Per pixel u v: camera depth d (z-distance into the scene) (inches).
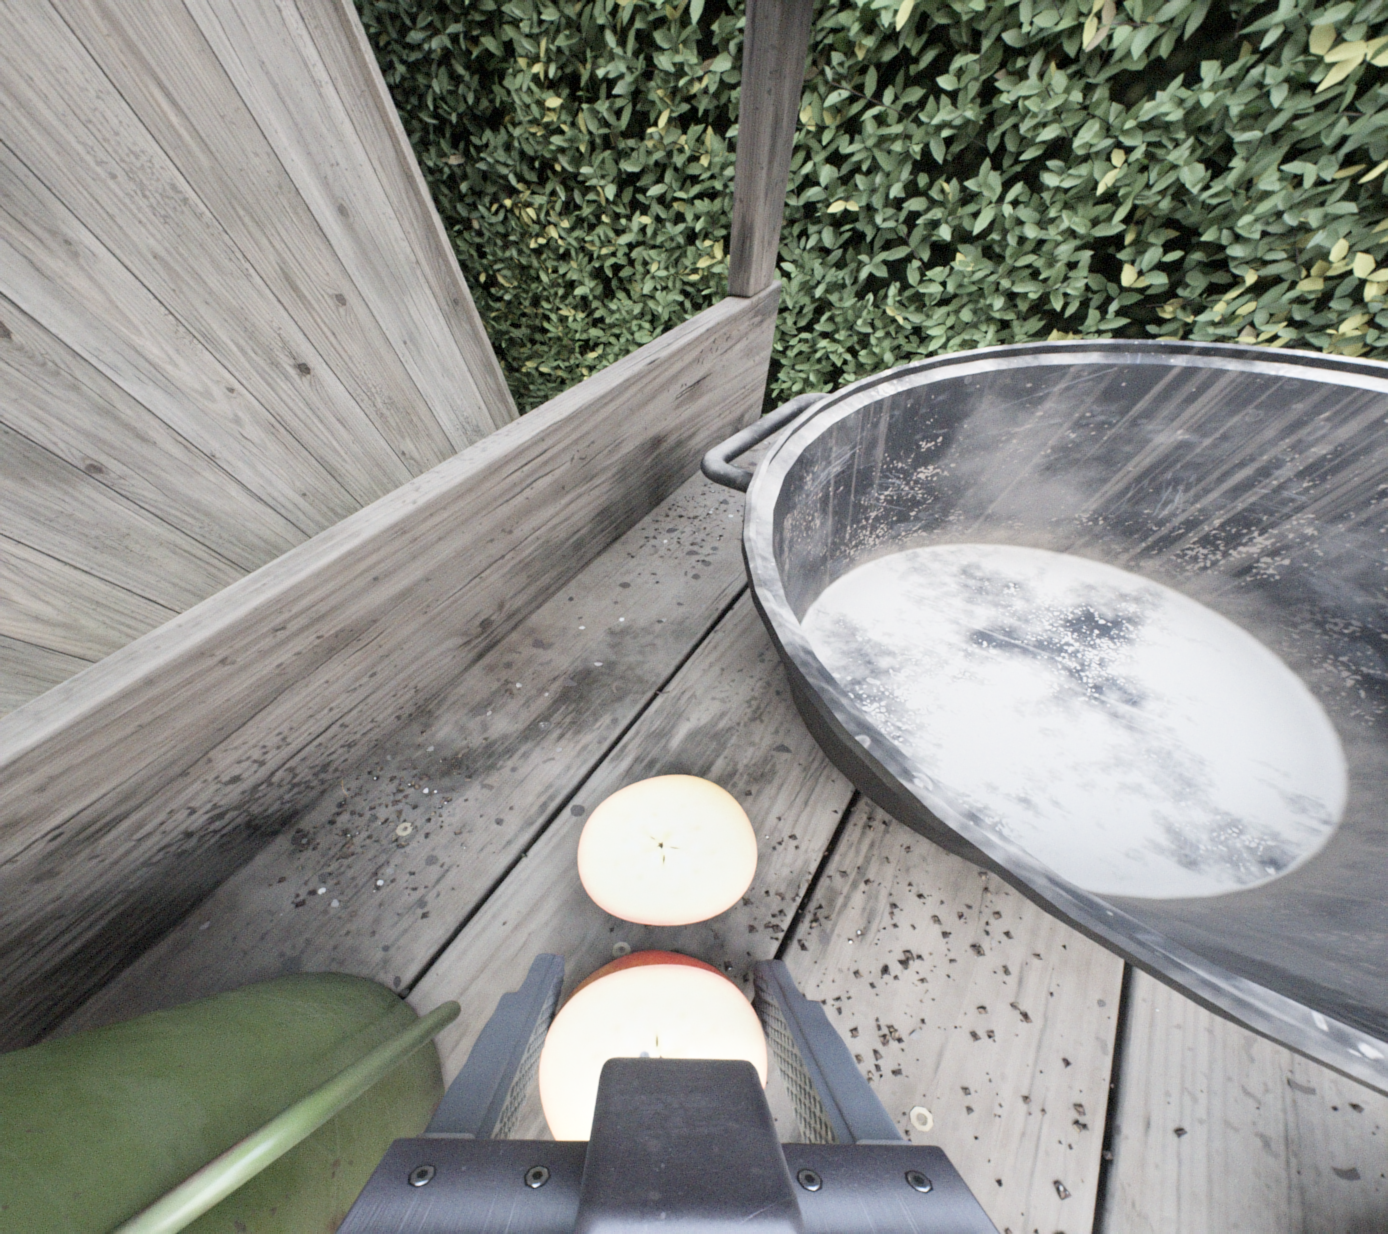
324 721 8.94
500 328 51.96
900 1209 3.33
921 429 10.42
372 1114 5.81
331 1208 4.81
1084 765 10.04
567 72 31.83
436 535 8.74
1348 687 10.32
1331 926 6.99
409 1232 3.05
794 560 9.85
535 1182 3.41
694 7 27.06
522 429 9.46
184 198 22.85
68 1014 7.81
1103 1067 7.31
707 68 30.00
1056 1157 6.75
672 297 42.03
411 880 9.11
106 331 23.05
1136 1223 6.37
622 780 10.22
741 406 17.04
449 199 43.53
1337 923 7.04
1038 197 27.54
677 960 7.07
